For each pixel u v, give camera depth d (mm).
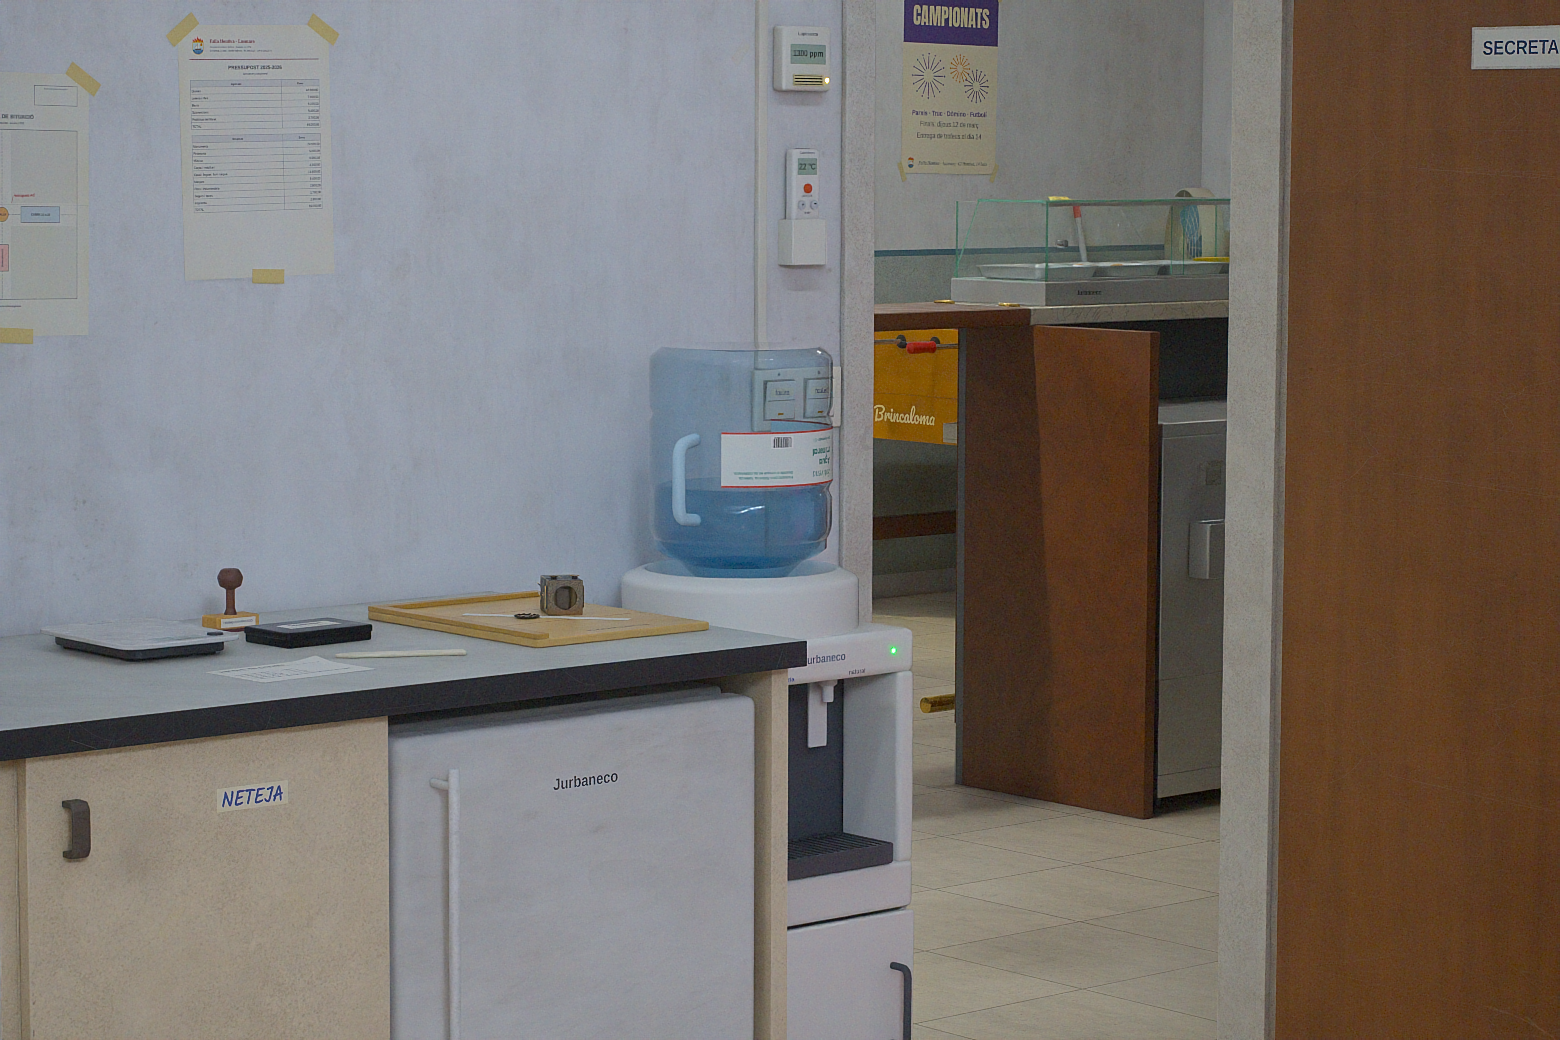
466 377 4648
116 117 4292
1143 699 8087
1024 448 8315
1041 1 12305
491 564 4697
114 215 4301
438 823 3960
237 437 4434
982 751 8479
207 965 3765
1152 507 8050
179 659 4056
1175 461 8101
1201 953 6775
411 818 3936
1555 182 5267
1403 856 5544
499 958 4028
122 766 3681
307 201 4472
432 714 4067
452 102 4601
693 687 4276
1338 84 5537
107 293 4303
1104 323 8724
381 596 4590
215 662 4034
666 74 4819
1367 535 5553
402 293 4574
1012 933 6939
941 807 8252
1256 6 5705
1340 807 5625
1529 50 5282
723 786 4218
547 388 4733
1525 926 5390
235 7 4385
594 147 4751
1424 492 5471
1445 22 5388
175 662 4032
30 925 3627
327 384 4513
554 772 4057
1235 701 5829
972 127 12143
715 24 4866
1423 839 5514
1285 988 5727
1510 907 5407
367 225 4532
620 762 4117
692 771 4186
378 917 3899
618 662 4056
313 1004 3854
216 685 3863
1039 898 7262
